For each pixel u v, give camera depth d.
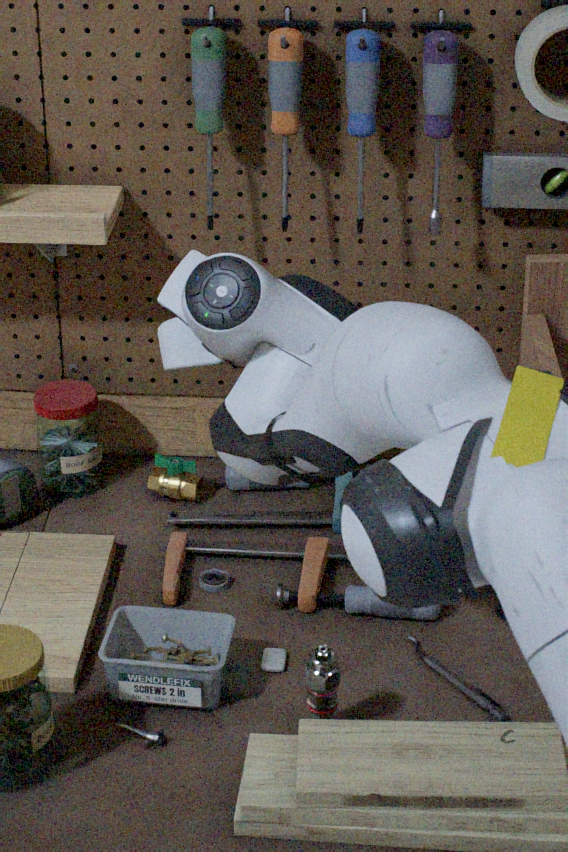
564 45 1.600
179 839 1.306
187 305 1.421
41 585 1.595
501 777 1.289
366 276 1.729
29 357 1.803
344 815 1.287
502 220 1.689
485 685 1.482
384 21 1.603
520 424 1.077
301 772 1.297
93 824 1.321
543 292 1.651
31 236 1.607
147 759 1.394
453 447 1.075
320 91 1.640
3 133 1.685
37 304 1.772
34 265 1.751
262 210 1.703
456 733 1.339
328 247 1.717
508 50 1.607
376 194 1.686
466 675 1.495
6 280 1.762
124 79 1.649
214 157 1.681
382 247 1.712
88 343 1.790
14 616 1.549
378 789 1.279
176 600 1.592
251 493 1.782
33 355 1.802
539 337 1.635
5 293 1.769
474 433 1.077
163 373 1.800
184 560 1.660
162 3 1.611
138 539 1.702
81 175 1.700
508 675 1.494
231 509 1.753
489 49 1.608
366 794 1.277
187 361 1.610
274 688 1.480
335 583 1.629
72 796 1.351
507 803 1.276
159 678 1.435
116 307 1.767
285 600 1.581
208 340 1.443
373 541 1.051
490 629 1.558
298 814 1.290
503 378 1.133
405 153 1.663
